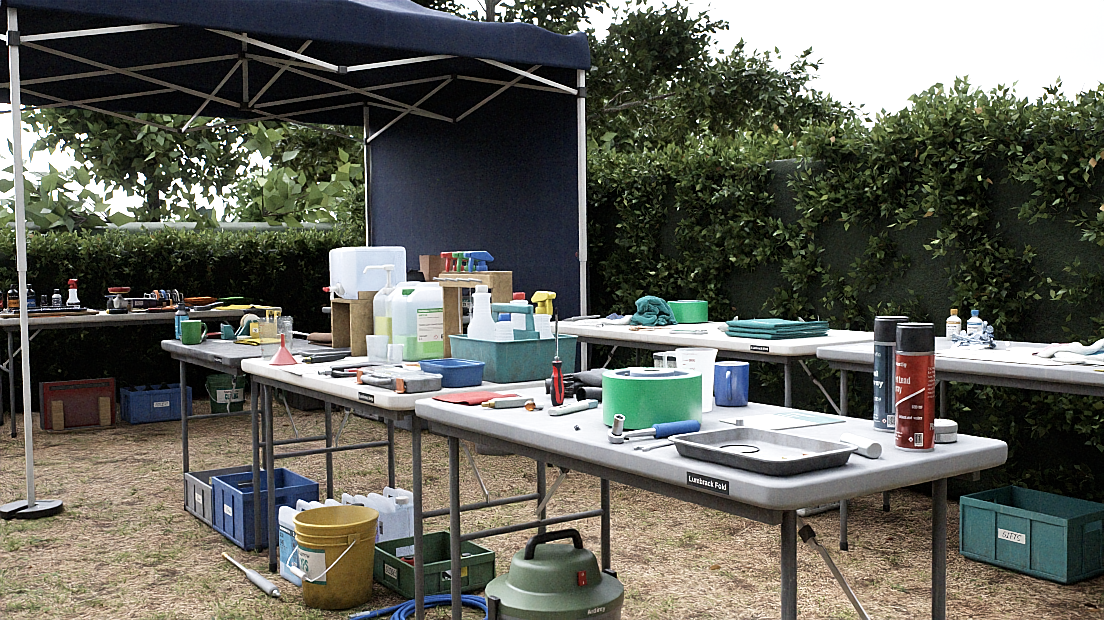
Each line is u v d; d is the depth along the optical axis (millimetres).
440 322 3513
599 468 1986
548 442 2065
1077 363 3145
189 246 8021
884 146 4640
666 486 1826
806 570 3590
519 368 2871
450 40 5538
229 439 6314
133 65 7206
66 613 3218
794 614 1689
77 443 6176
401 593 3335
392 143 8207
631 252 6270
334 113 8416
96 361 7817
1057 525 3392
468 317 5990
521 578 2300
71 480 5211
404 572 3325
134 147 48385
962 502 3684
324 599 3238
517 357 2864
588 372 2604
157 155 49651
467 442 6133
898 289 4708
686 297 5881
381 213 8424
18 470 5443
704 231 5507
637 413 2046
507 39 5747
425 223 7810
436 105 7600
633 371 2124
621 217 6319
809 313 5143
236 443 6197
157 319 6909
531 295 6652
